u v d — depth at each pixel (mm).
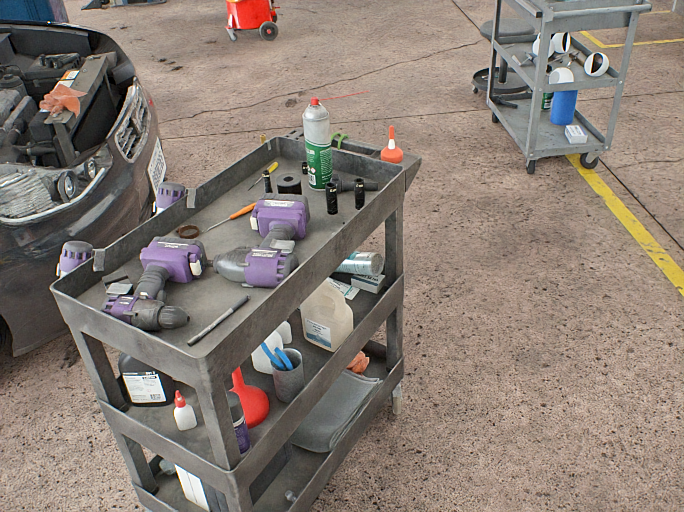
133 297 1255
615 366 2224
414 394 2169
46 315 2162
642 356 2256
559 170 3348
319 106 1572
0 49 2919
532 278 2638
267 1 5305
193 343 1223
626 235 2849
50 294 2131
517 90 3957
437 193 3224
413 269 2728
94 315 1245
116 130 2388
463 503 1832
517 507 1813
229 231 1540
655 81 4238
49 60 2756
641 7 2732
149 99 2975
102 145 2310
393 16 5741
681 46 4746
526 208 3069
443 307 2521
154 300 1258
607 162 3390
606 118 3823
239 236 1520
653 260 2693
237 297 1335
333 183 1547
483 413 2088
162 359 1186
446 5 5938
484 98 4156
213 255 1462
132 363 1449
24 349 2194
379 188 1668
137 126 2602
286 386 1493
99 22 6075
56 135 2325
